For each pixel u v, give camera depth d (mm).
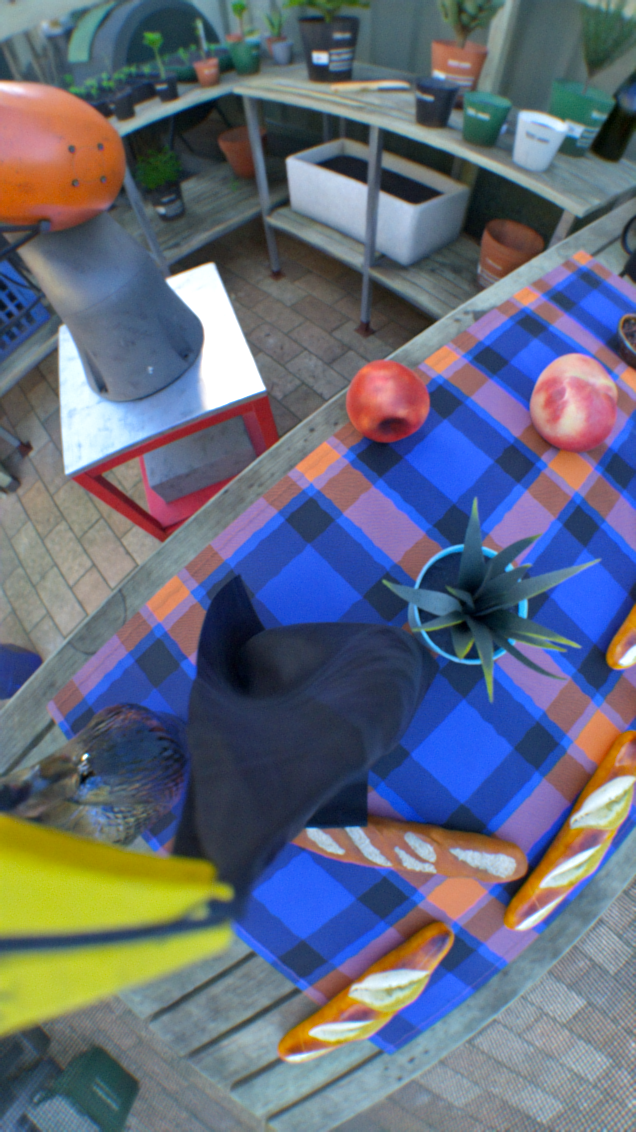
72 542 1140
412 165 921
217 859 56
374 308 1358
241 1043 216
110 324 467
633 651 276
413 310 1351
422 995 228
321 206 1034
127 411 588
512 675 301
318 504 342
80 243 385
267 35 915
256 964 241
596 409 280
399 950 230
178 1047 212
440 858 242
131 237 433
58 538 1145
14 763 295
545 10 472
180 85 741
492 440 356
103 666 309
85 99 673
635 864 251
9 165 208
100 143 248
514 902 238
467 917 248
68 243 377
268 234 1211
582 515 335
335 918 252
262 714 147
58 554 1131
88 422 587
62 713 299
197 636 315
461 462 350
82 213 301
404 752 288
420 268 1024
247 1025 224
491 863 241
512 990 225
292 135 1228
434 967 218
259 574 327
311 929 250
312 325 1335
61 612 1081
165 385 593
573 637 307
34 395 1311
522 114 455
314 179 950
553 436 318
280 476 352
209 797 77
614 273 435
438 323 399
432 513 338
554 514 336
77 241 382
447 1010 222
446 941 225
